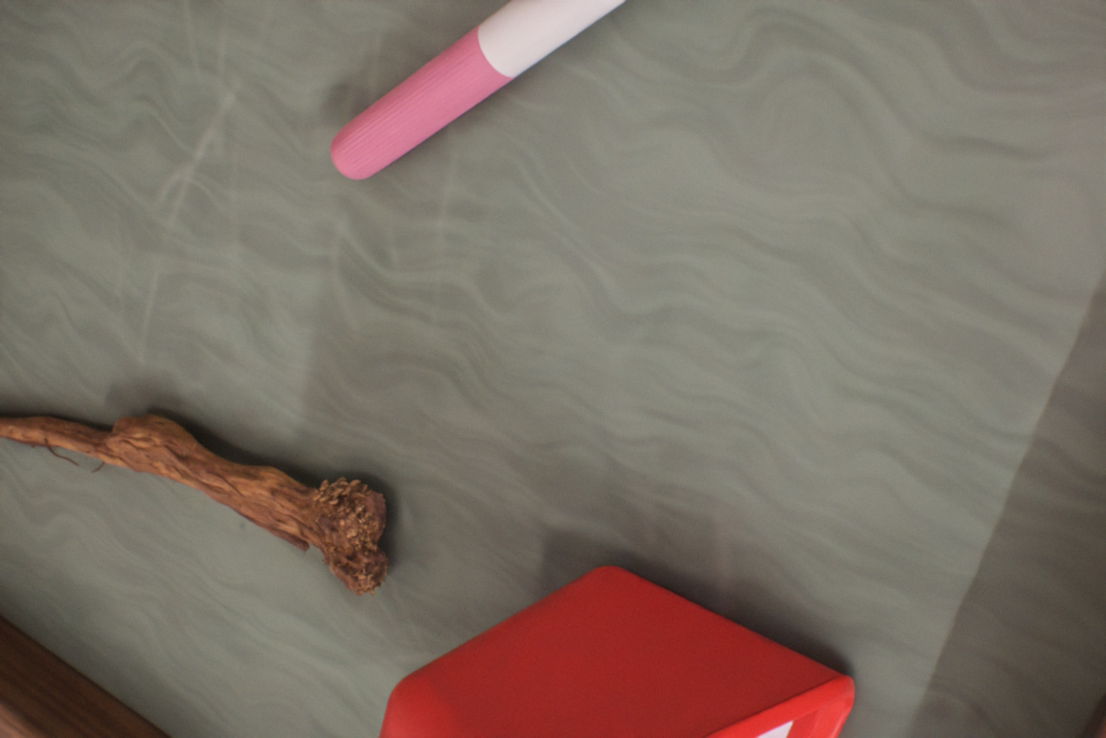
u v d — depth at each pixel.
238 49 0.256
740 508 0.225
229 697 0.323
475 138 0.232
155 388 0.302
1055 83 0.177
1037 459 0.194
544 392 0.241
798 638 0.227
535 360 0.240
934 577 0.209
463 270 0.242
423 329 0.252
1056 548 0.197
